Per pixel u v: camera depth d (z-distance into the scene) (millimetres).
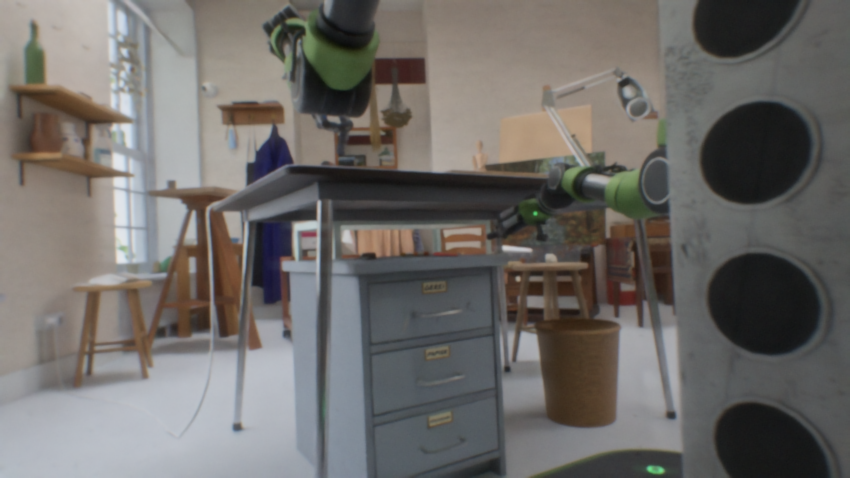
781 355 286
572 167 1028
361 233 4231
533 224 1150
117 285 2247
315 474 950
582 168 973
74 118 2520
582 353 1464
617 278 3327
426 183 1107
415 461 1071
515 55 4407
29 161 2135
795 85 277
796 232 279
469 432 1147
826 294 267
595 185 917
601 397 1477
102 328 2687
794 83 277
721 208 314
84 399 2004
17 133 2126
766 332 293
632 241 3167
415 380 1077
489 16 4393
